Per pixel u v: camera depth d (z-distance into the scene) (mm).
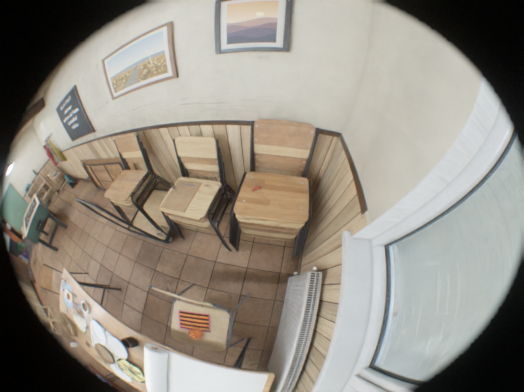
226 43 394
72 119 634
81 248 1218
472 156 121
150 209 1537
